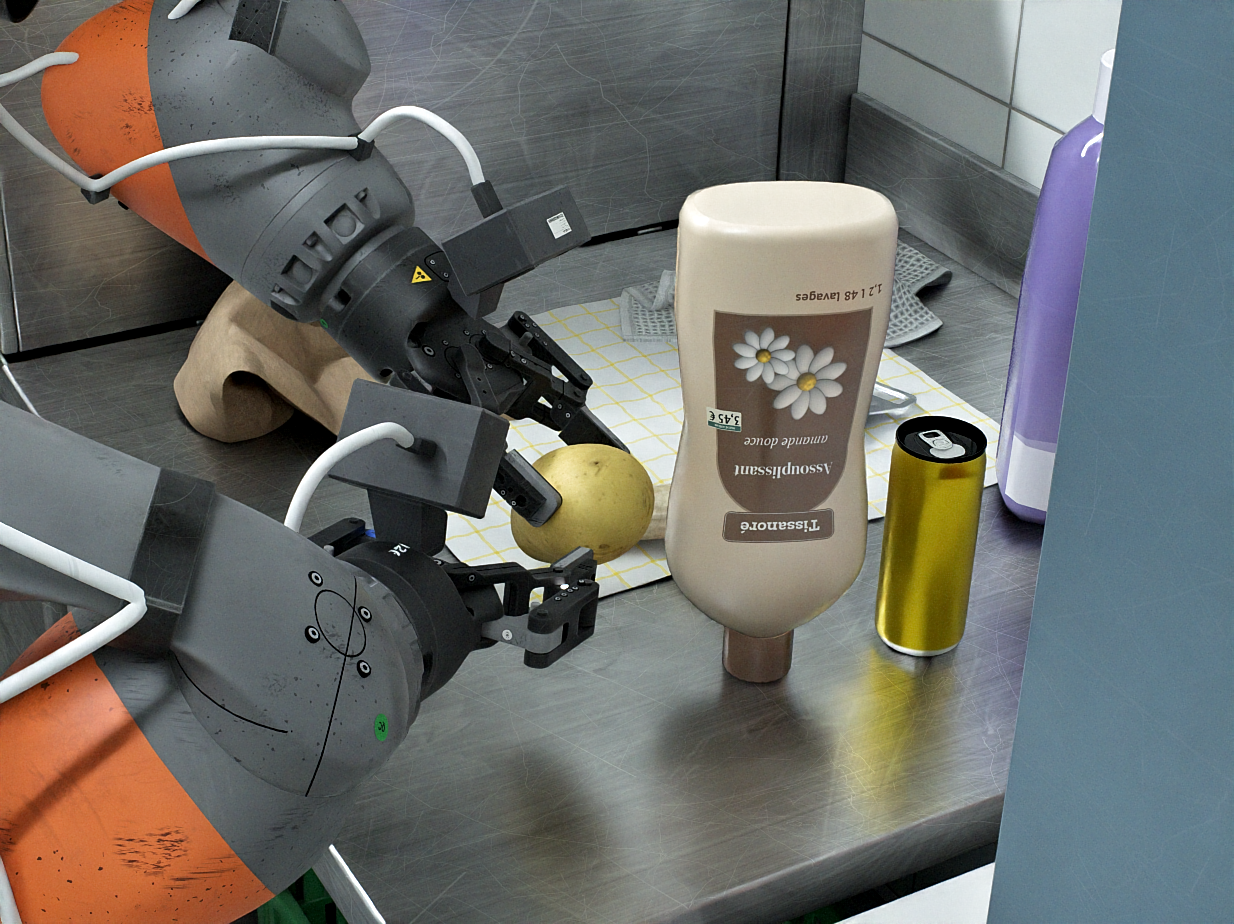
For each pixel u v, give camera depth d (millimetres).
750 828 1109
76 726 754
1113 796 553
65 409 1480
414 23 1583
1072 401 534
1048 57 1596
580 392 1176
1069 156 1271
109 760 751
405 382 1088
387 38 1578
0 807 755
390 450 944
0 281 1512
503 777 1140
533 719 1186
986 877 1096
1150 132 488
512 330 1196
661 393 1515
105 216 1530
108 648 766
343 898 1084
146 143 1119
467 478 932
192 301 1595
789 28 1757
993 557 1345
